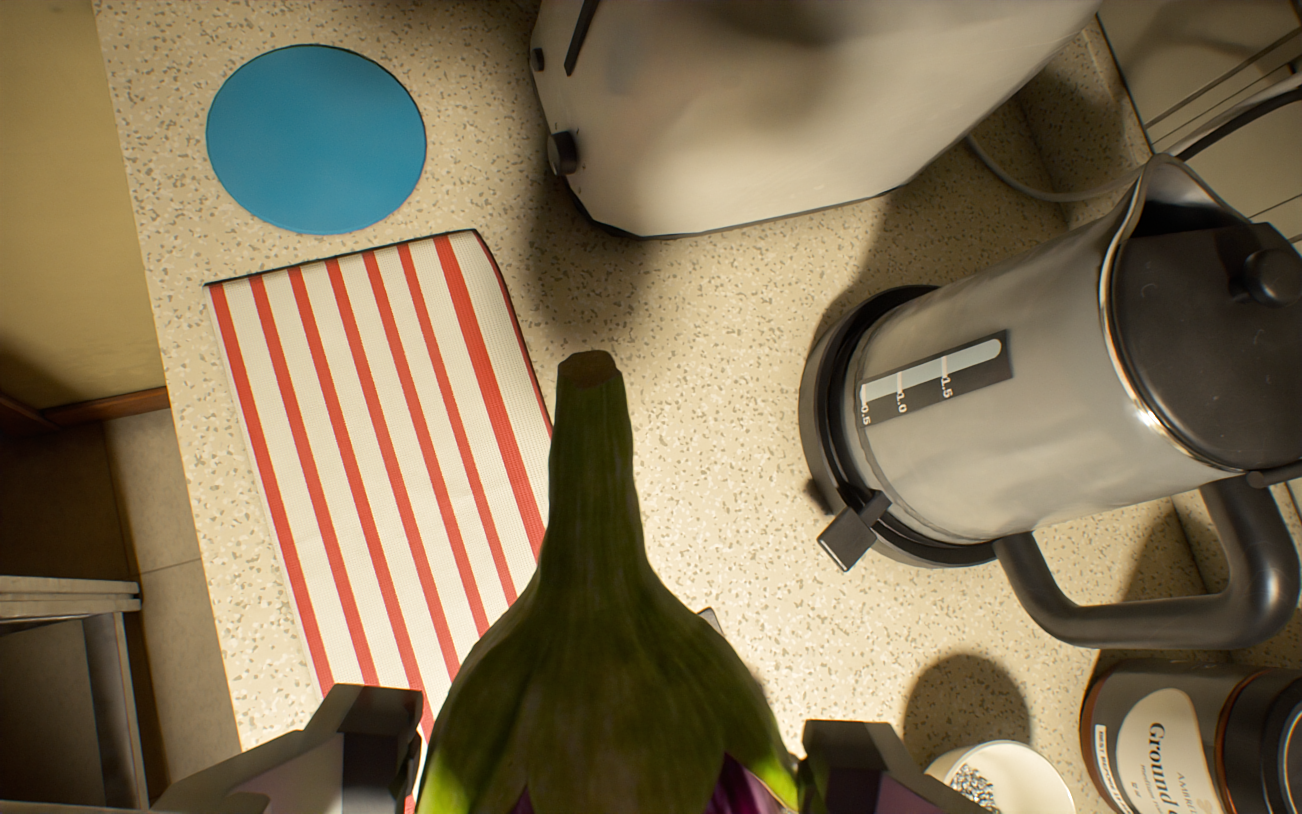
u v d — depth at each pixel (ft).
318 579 1.366
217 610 1.325
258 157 1.496
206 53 1.527
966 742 1.632
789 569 1.612
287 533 1.369
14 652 3.688
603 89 1.346
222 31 1.545
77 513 3.880
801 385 1.700
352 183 1.534
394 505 1.430
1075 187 1.966
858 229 1.840
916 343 1.436
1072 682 1.729
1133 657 1.785
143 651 3.827
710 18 1.107
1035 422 1.198
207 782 0.355
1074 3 1.295
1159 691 1.577
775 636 1.573
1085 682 1.738
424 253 1.541
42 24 1.584
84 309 2.837
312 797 0.395
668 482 1.585
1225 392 1.048
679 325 1.666
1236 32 1.608
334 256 1.507
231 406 1.401
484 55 1.684
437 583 1.420
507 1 1.728
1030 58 1.372
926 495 1.473
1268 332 1.087
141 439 4.028
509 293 1.584
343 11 1.621
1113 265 1.090
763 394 1.683
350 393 1.453
